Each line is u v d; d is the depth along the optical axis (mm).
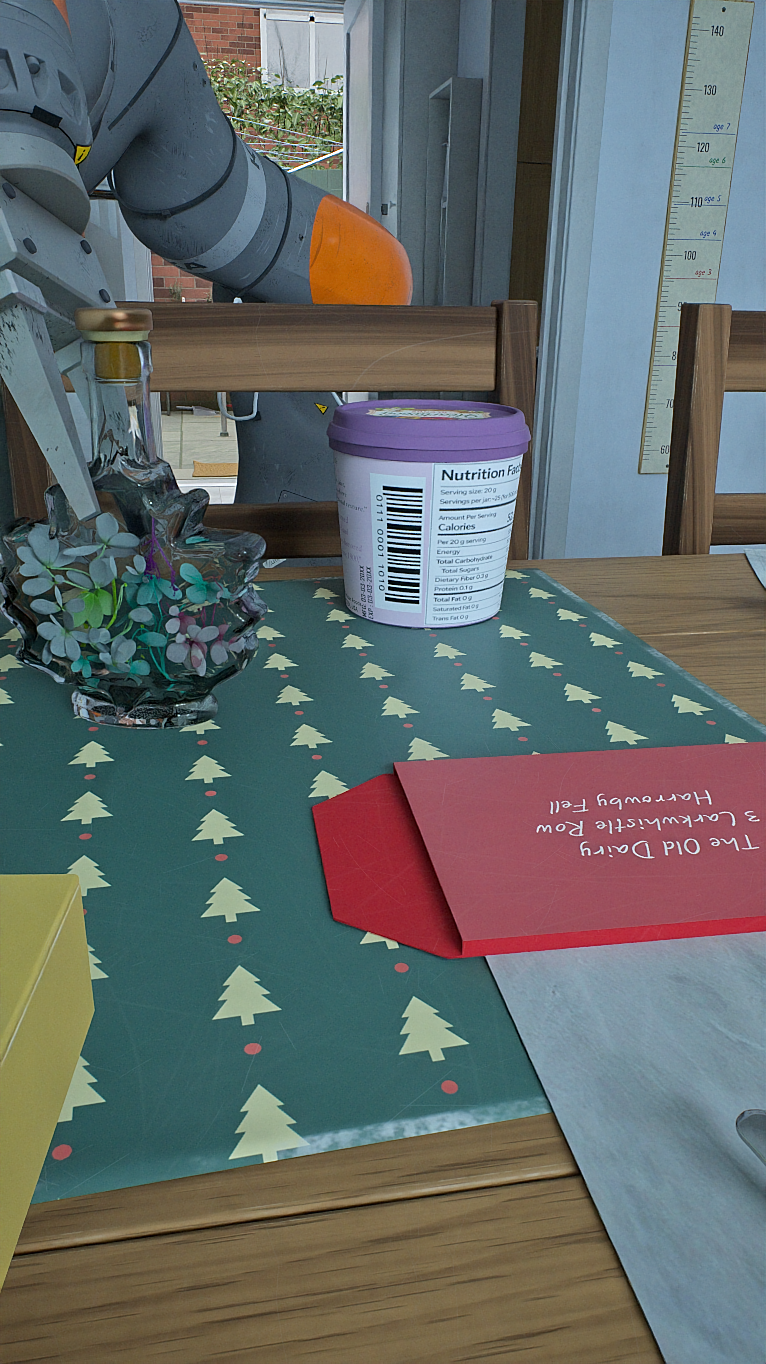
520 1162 218
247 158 943
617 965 280
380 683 479
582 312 2064
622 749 415
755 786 372
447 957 281
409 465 516
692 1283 191
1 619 561
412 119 4024
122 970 276
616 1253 197
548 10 3802
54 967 158
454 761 387
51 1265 193
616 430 2186
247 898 309
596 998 267
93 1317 184
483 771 380
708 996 268
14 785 376
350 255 1060
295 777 386
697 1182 212
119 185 927
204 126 863
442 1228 202
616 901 299
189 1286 190
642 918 291
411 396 4434
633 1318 185
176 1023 257
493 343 795
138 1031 254
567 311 2060
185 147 866
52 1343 179
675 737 427
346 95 4216
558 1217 205
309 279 1045
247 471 1217
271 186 979
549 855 323
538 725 436
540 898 300
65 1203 206
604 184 1992
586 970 278
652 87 1941
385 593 553
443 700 461
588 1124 226
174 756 402
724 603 614
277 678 483
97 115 649
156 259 7382
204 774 387
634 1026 257
